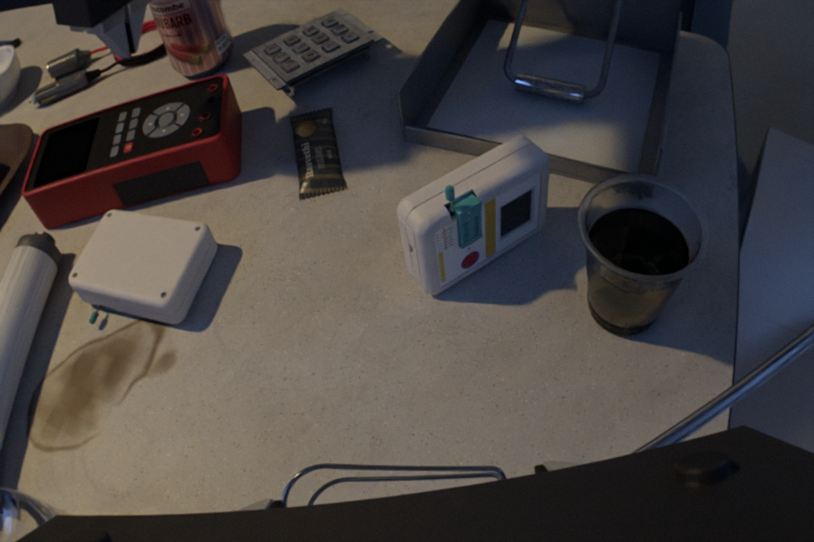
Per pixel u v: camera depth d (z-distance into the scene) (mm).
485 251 415
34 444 380
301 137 509
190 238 432
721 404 132
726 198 445
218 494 355
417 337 405
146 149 472
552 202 457
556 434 359
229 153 483
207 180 495
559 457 351
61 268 470
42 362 419
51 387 406
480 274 427
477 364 390
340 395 387
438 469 130
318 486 354
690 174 462
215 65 584
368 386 389
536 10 573
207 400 392
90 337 428
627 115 496
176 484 360
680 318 393
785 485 51
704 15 941
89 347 423
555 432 360
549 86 501
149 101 510
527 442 358
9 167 555
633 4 524
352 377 393
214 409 388
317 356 404
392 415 376
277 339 414
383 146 506
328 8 642
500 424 366
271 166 507
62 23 373
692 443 71
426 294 423
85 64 652
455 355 395
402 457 360
